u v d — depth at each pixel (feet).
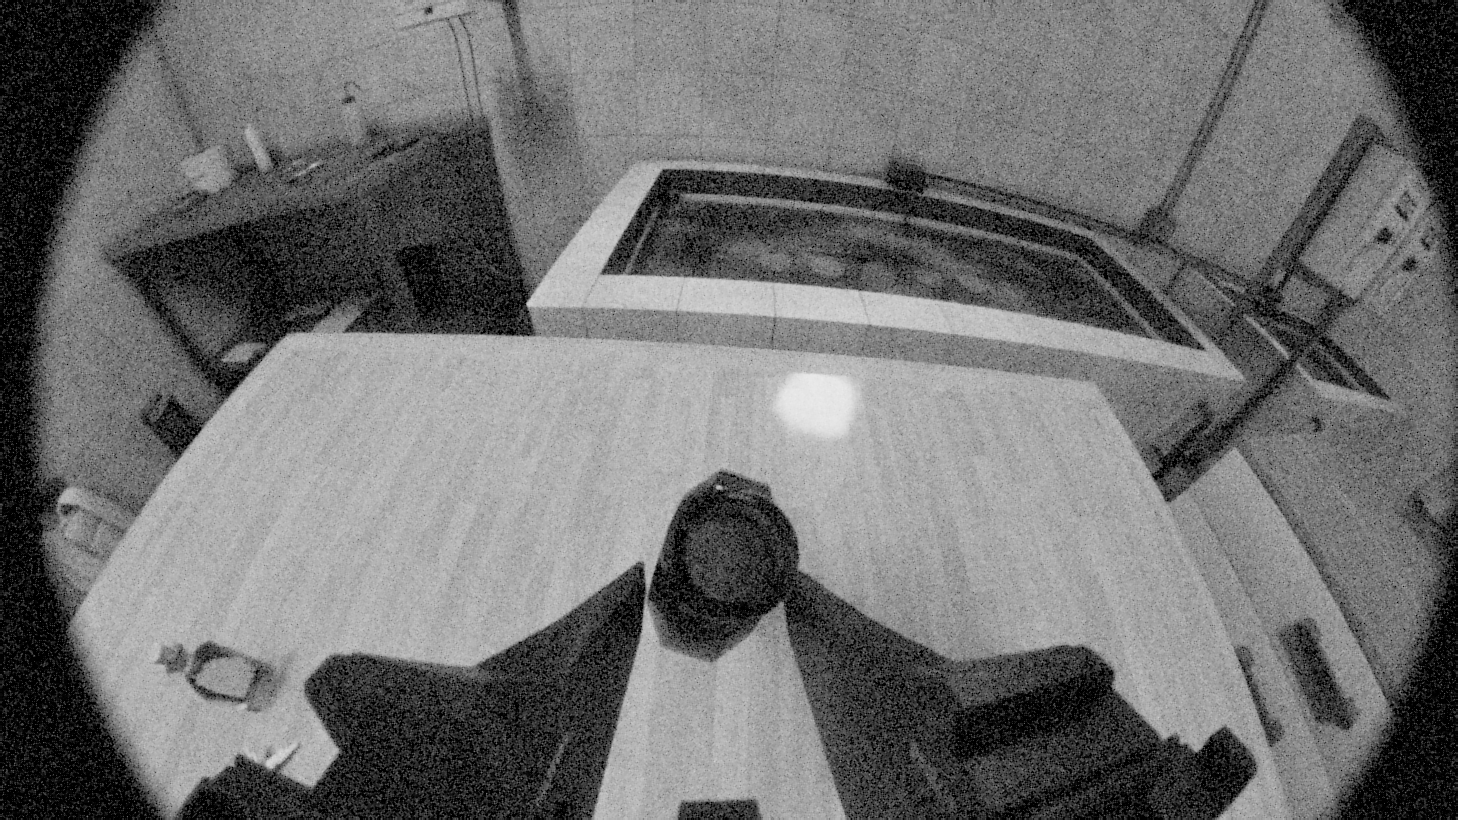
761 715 0.834
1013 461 1.410
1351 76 1.765
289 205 2.033
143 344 2.479
